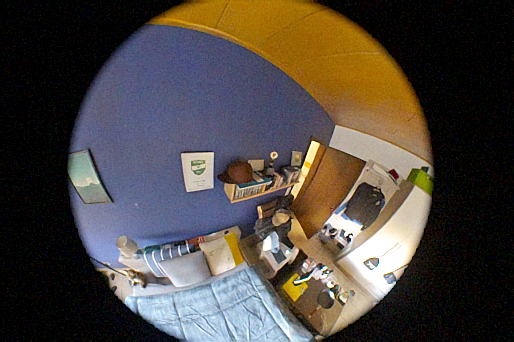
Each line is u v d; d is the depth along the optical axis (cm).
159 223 62.6
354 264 88.3
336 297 49.1
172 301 34.6
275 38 27.4
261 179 77.5
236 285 65.4
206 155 61.6
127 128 28.7
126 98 22.0
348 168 121.2
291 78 63.1
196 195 72.2
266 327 30.2
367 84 29.4
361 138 120.6
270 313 42.8
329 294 54.8
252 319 37.3
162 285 45.5
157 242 68.4
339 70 33.5
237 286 64.6
